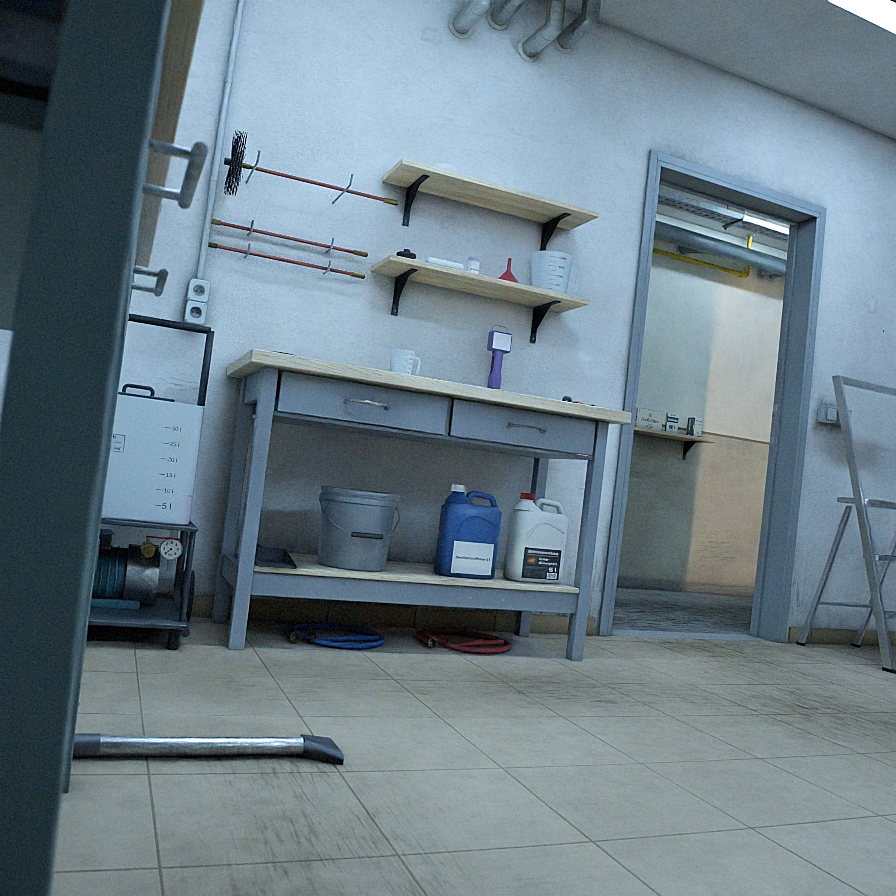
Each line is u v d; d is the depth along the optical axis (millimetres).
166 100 686
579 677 2529
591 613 3365
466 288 3075
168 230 2727
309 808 1308
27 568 361
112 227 373
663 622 3981
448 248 3116
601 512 3381
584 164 3343
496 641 2794
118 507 2223
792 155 3774
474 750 1704
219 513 2798
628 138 3425
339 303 2954
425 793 1433
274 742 1513
